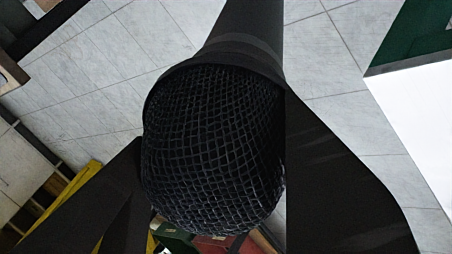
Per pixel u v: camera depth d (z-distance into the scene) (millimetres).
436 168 478
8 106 3498
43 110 3157
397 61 422
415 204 1756
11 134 3529
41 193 4189
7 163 3495
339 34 1351
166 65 1951
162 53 1901
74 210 119
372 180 77
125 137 2753
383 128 1543
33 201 3628
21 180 3552
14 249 114
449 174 474
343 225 72
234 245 2161
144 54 1977
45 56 2509
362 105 1516
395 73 415
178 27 1720
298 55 1501
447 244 1838
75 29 2128
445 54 383
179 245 2971
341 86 1502
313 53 1460
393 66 420
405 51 427
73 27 2124
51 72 2623
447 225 1748
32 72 2768
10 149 3516
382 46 460
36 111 3247
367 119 1552
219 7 1529
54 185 3778
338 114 1610
